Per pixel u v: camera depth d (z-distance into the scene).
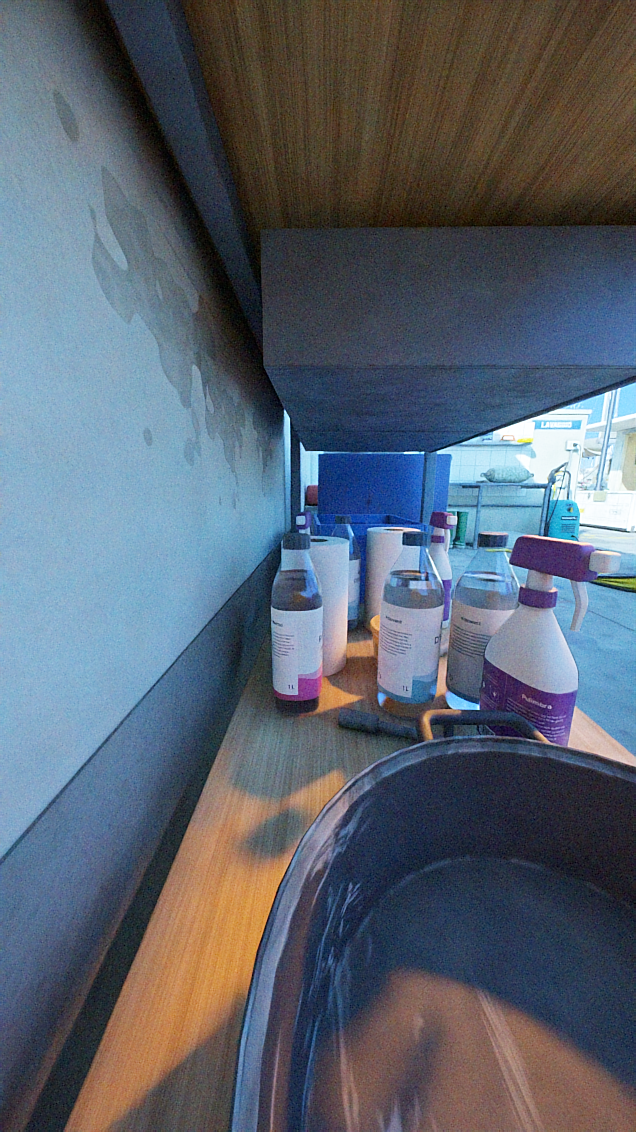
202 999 0.207
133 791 0.283
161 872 0.334
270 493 1.007
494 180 0.353
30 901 0.182
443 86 0.270
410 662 0.442
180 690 0.375
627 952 0.225
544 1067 0.180
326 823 0.216
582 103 0.281
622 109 0.285
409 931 0.237
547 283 0.383
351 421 0.733
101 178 0.238
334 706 0.493
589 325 0.390
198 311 0.422
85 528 0.227
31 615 0.186
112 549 0.257
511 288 0.385
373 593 0.735
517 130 0.303
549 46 0.244
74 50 0.210
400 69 0.259
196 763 0.425
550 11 0.226
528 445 3.402
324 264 0.385
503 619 0.424
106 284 0.244
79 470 0.221
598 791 0.260
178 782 0.372
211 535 0.483
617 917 0.244
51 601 0.199
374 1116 0.165
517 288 0.384
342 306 0.393
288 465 1.499
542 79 0.264
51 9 0.192
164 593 0.342
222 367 0.525
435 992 0.208
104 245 0.243
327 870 0.210
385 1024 0.195
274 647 0.456
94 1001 0.235
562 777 0.270
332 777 0.370
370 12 0.228
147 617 0.309
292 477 1.338
